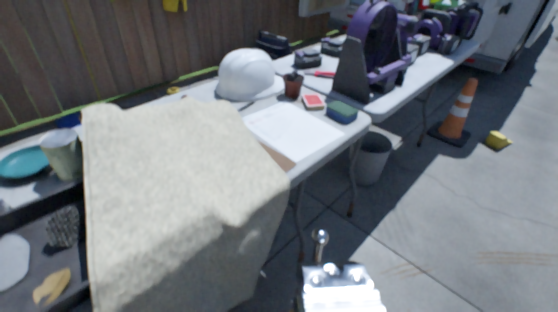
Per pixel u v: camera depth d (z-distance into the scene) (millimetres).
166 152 710
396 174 1896
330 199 1695
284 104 1045
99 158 582
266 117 968
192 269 583
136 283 495
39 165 729
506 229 1570
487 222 1604
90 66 2275
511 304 1247
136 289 497
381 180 1844
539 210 1691
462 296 1267
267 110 1006
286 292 1250
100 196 544
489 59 2713
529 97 2914
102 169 573
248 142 840
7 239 550
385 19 1129
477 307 1233
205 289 668
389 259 1397
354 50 1016
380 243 1469
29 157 748
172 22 2594
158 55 2632
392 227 1551
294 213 1191
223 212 615
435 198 1735
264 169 748
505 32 2584
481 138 2279
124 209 541
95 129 606
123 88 2532
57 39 2054
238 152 801
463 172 1939
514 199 1755
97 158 581
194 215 559
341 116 951
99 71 2336
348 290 711
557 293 1294
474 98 2846
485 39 2509
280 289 1260
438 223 1585
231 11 2986
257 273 852
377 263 1377
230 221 611
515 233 1551
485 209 1680
